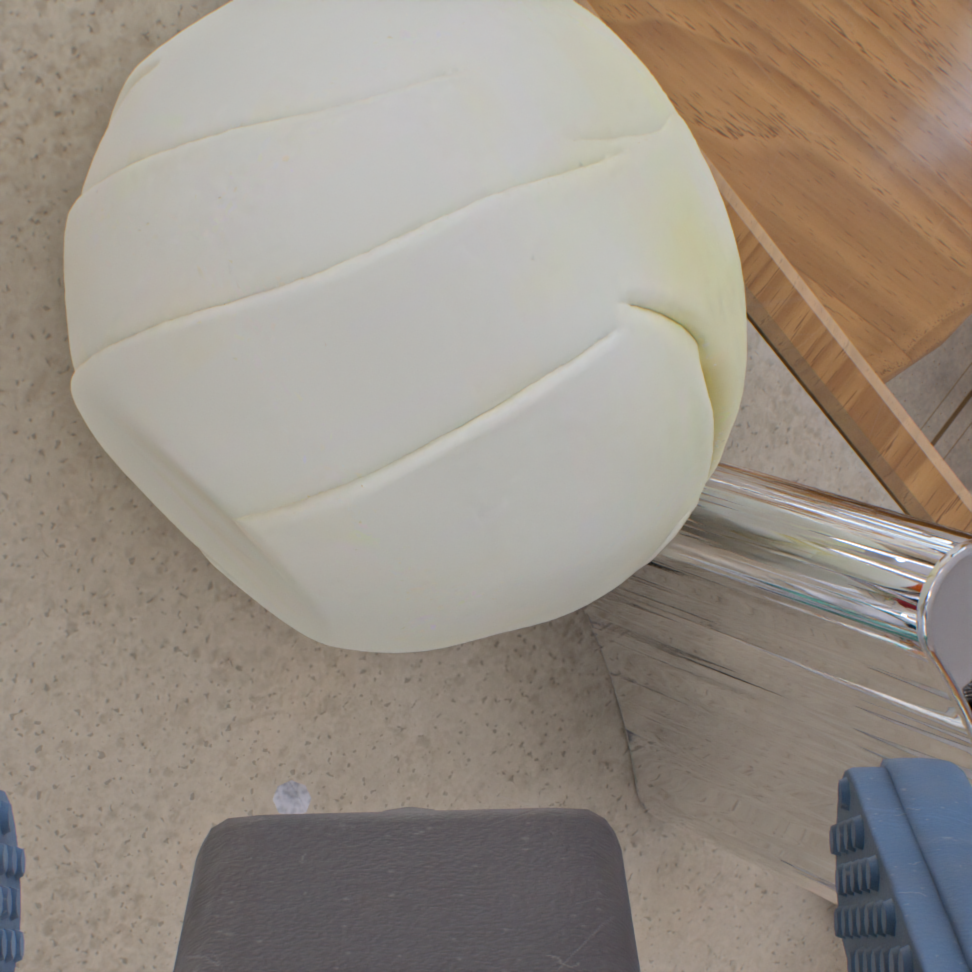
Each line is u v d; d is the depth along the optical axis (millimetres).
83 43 448
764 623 472
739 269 422
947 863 217
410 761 523
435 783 527
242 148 385
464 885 155
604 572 426
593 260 394
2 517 462
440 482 392
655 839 562
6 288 452
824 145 907
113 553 476
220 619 491
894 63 914
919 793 230
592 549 415
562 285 390
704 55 872
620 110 404
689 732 527
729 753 517
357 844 161
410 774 523
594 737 546
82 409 429
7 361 455
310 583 407
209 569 487
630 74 410
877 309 934
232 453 396
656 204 404
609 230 398
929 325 950
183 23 457
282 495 397
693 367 410
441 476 392
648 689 531
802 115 899
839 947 600
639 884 563
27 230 451
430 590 409
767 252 537
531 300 387
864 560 439
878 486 570
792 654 473
